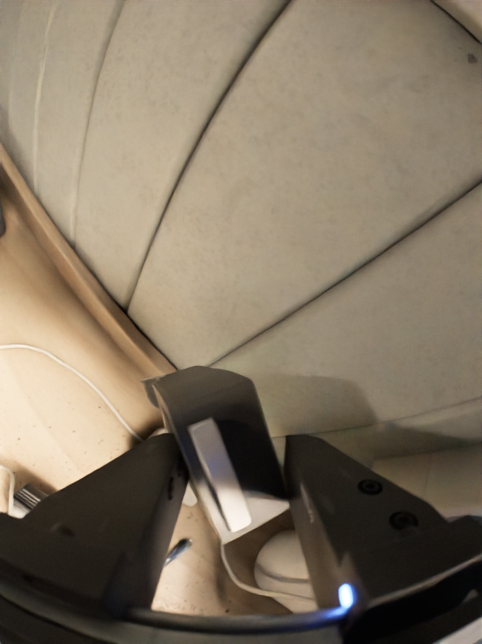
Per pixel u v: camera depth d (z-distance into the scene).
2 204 0.247
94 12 0.072
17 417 0.183
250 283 0.135
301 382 0.158
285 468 0.102
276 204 0.102
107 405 0.238
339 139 0.074
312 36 0.054
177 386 0.104
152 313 0.213
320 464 0.081
